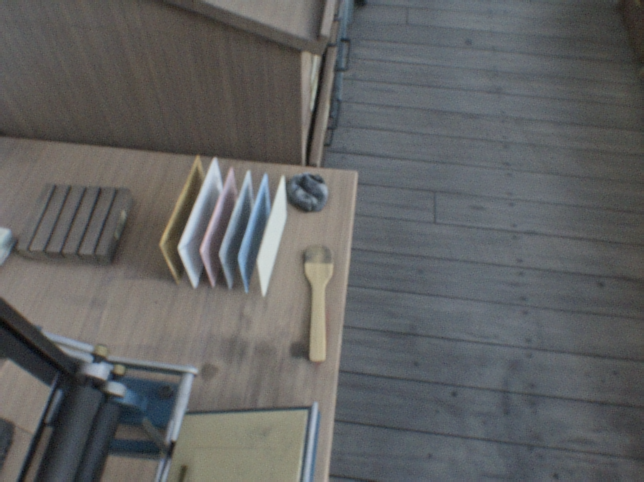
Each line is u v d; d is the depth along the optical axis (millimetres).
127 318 739
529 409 1415
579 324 1554
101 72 800
